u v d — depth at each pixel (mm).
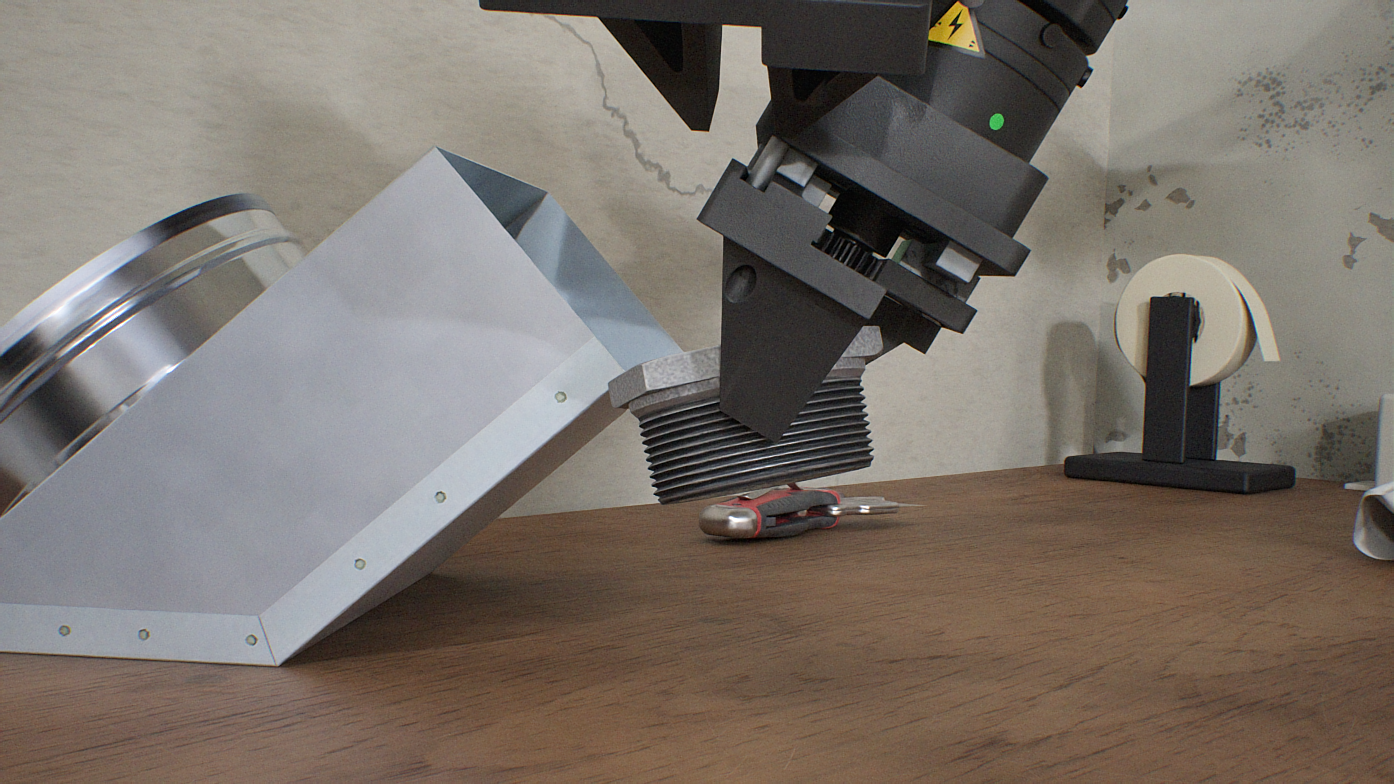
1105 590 756
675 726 483
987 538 921
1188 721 511
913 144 420
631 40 380
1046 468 1372
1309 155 1390
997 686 550
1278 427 1411
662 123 1046
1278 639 652
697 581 741
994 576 786
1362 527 886
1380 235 1358
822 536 905
